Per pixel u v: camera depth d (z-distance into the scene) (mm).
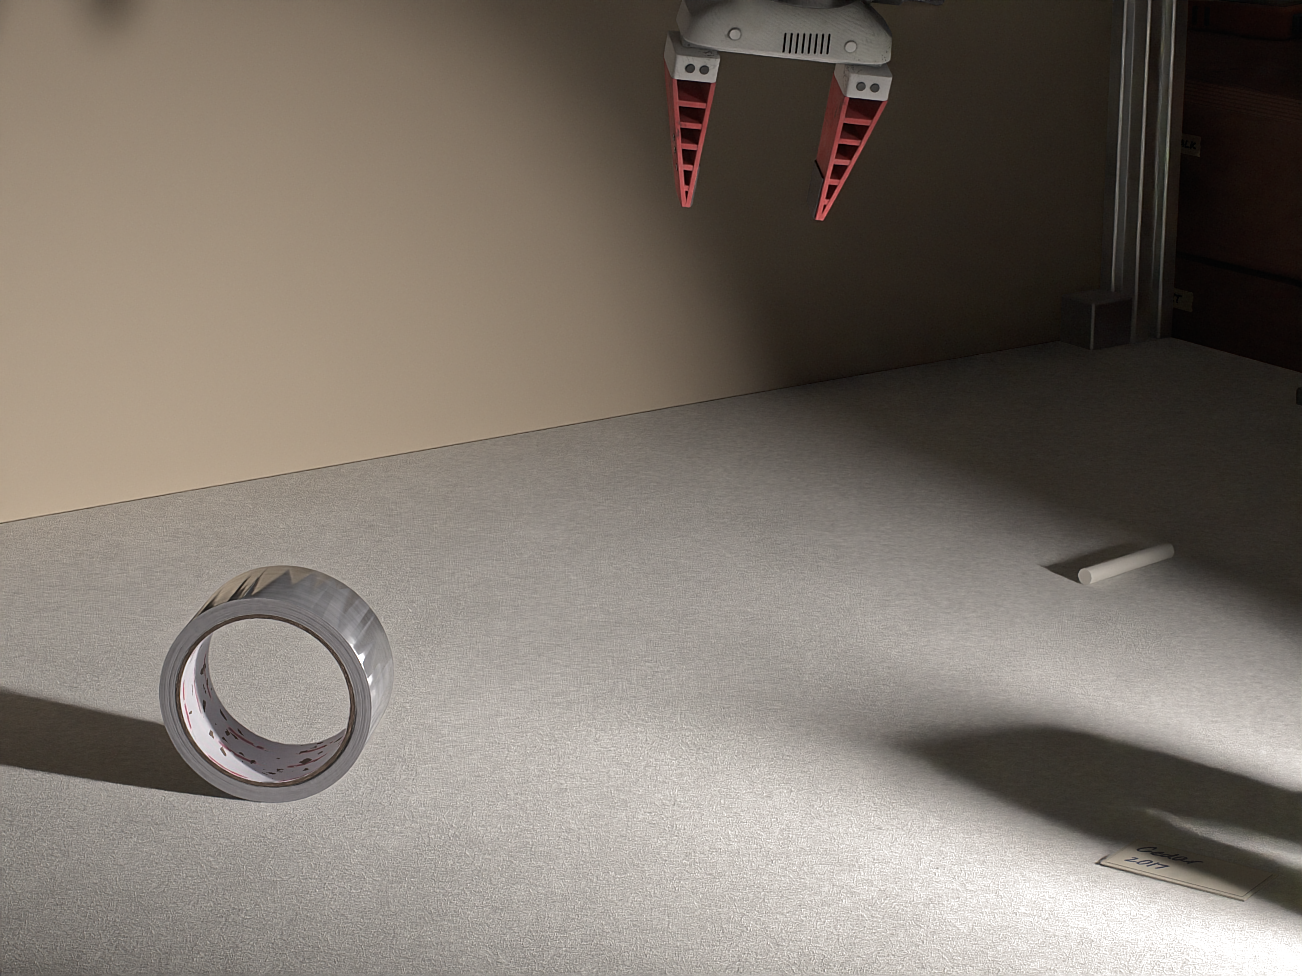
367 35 1996
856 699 1637
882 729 1595
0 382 1906
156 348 1961
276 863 1427
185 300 1965
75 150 1900
